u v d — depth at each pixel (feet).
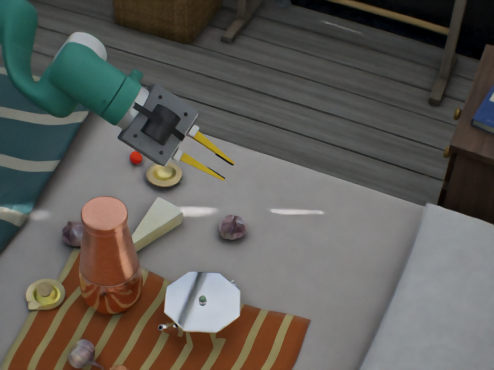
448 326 4.964
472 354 4.824
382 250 5.950
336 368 5.241
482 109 7.012
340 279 5.747
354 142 9.512
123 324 5.383
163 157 4.355
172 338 5.331
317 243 5.964
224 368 5.196
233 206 6.171
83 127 6.684
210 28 10.904
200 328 5.147
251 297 5.604
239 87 10.081
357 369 5.242
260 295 5.619
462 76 10.515
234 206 6.172
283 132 9.562
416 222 6.158
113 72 4.260
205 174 6.386
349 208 6.220
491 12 10.370
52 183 6.236
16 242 5.814
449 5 10.567
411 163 9.324
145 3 10.424
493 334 4.917
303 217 6.132
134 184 6.275
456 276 5.257
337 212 6.185
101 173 6.337
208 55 10.493
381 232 6.070
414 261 5.459
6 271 5.628
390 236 6.047
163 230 5.914
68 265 5.690
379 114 9.879
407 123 9.796
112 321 5.394
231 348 5.304
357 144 9.491
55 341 5.253
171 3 10.263
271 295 5.623
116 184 6.265
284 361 5.254
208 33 10.823
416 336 4.927
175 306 5.252
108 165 6.400
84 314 5.417
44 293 5.431
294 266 5.807
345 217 6.155
